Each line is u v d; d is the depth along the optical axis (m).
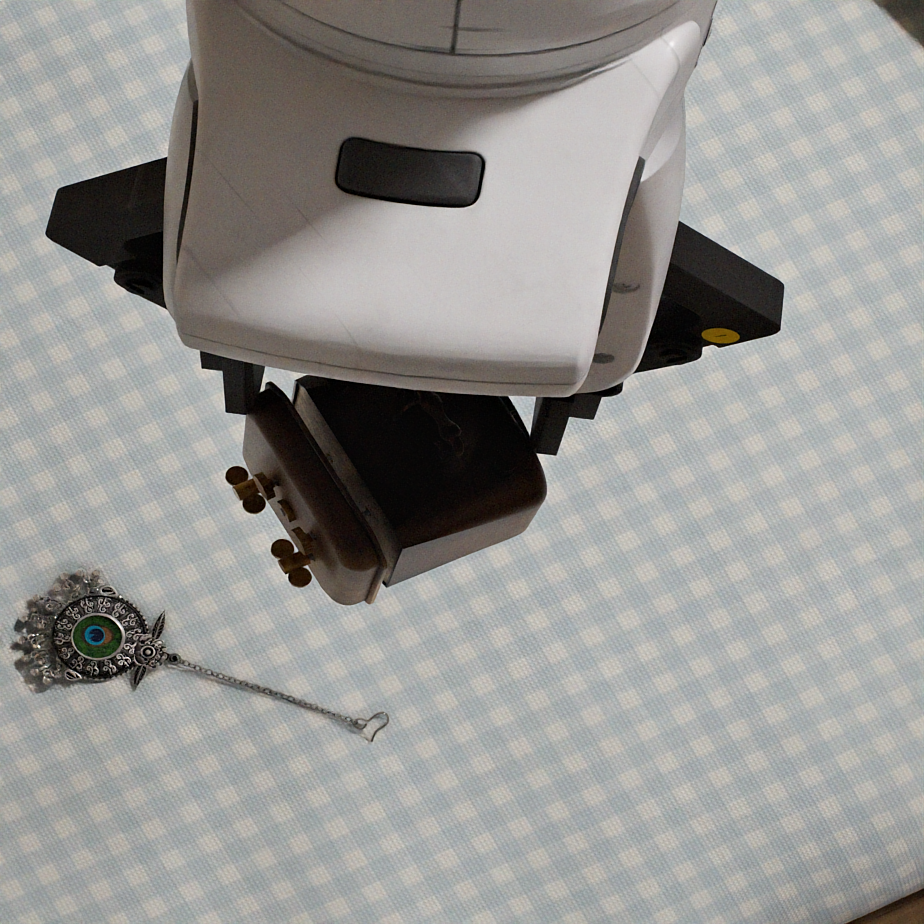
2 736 0.895
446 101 0.336
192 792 0.893
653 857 0.892
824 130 0.903
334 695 0.895
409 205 0.334
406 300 0.333
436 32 0.320
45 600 0.891
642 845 0.892
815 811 0.893
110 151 0.903
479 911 0.893
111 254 0.490
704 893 0.895
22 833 0.894
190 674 0.895
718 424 0.899
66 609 0.891
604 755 0.893
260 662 0.893
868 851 0.896
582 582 0.897
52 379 0.897
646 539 0.898
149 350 0.898
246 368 0.523
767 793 0.895
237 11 0.337
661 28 0.337
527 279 0.334
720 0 0.906
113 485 0.896
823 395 0.899
